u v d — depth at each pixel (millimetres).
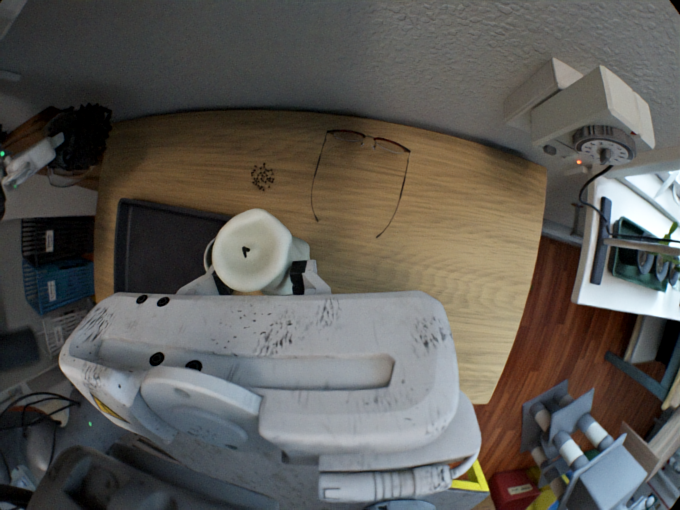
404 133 401
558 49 121
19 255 982
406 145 403
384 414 74
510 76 196
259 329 110
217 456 545
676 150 99
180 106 431
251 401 77
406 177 410
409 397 79
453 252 415
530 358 1191
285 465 519
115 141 464
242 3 156
